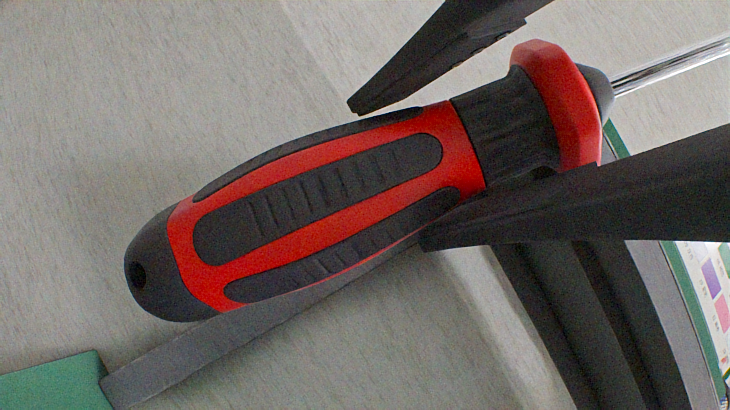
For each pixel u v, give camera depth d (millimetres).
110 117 499
